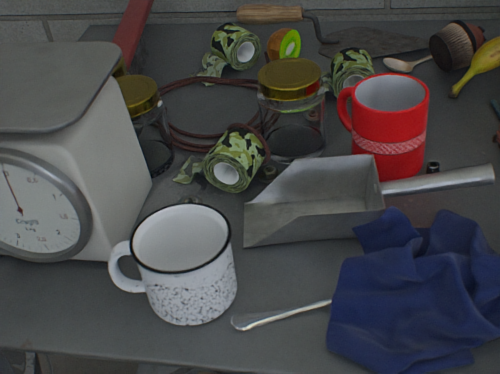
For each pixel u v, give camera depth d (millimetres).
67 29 1189
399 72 892
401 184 660
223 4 1100
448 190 712
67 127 601
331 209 707
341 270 623
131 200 705
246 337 591
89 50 654
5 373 781
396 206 702
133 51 925
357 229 650
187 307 585
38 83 613
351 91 738
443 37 862
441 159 754
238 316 604
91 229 634
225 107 888
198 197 733
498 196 697
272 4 1084
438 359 541
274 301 619
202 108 892
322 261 652
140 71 983
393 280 595
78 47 662
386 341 564
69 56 649
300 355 570
